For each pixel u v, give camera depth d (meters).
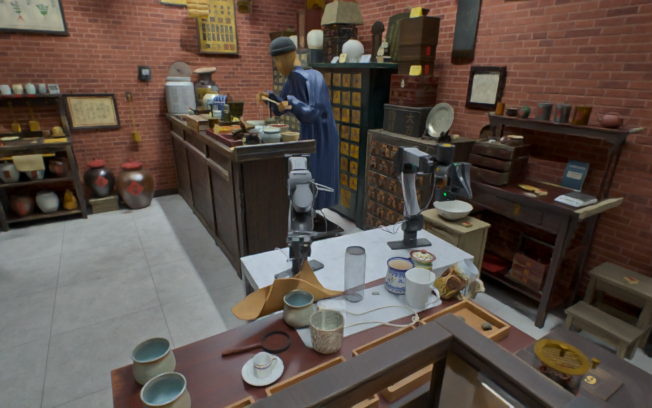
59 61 3.610
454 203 2.549
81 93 3.765
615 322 2.021
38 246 3.218
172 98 3.963
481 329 1.036
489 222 2.968
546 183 2.430
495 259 2.784
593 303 2.262
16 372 1.895
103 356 2.010
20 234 3.440
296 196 1.007
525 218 2.242
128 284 2.680
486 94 2.775
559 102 2.362
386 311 1.110
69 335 2.162
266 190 2.541
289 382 0.822
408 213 1.582
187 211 4.066
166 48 4.056
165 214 3.971
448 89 3.073
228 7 4.211
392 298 1.174
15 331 2.186
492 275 2.565
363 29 3.850
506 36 2.575
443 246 1.672
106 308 2.409
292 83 2.930
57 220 3.767
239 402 0.765
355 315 1.089
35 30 3.429
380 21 3.614
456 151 2.807
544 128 2.316
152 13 3.888
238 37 4.417
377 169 3.272
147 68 4.013
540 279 2.327
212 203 3.127
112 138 4.052
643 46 1.957
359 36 3.926
